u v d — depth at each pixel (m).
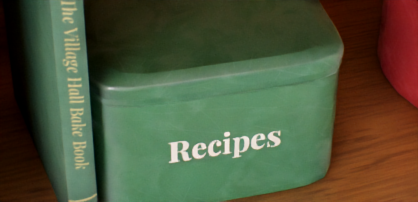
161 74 0.647
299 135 0.696
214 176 0.697
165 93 0.647
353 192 0.722
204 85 0.650
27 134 0.766
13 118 0.780
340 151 0.755
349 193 0.721
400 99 0.803
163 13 0.698
